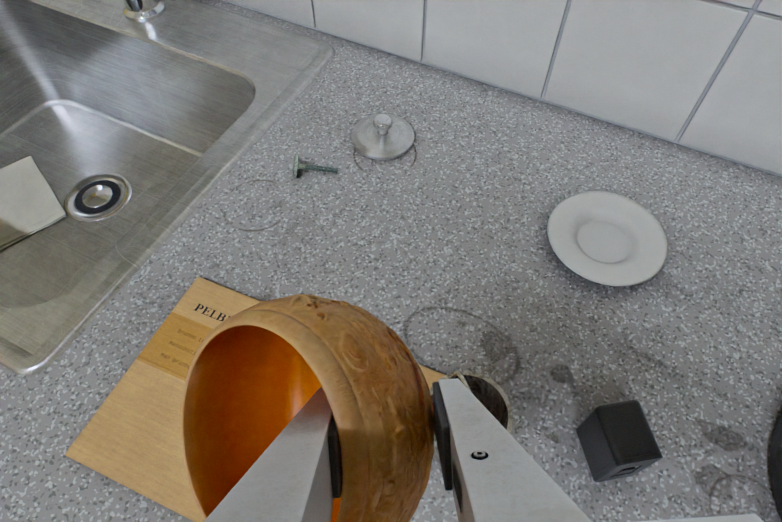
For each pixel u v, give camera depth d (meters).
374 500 0.142
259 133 0.583
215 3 0.724
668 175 0.555
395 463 0.145
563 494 0.100
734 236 0.513
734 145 0.549
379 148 0.564
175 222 0.515
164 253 0.499
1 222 0.730
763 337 0.454
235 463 0.197
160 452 0.396
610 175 0.555
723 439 0.407
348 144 0.578
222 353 0.189
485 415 0.138
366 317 0.170
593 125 0.596
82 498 0.382
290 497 0.105
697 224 0.520
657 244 0.491
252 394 0.208
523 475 0.108
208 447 0.191
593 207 0.515
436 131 0.590
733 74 0.498
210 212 0.526
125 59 0.724
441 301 0.472
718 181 0.551
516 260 0.496
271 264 0.493
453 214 0.526
